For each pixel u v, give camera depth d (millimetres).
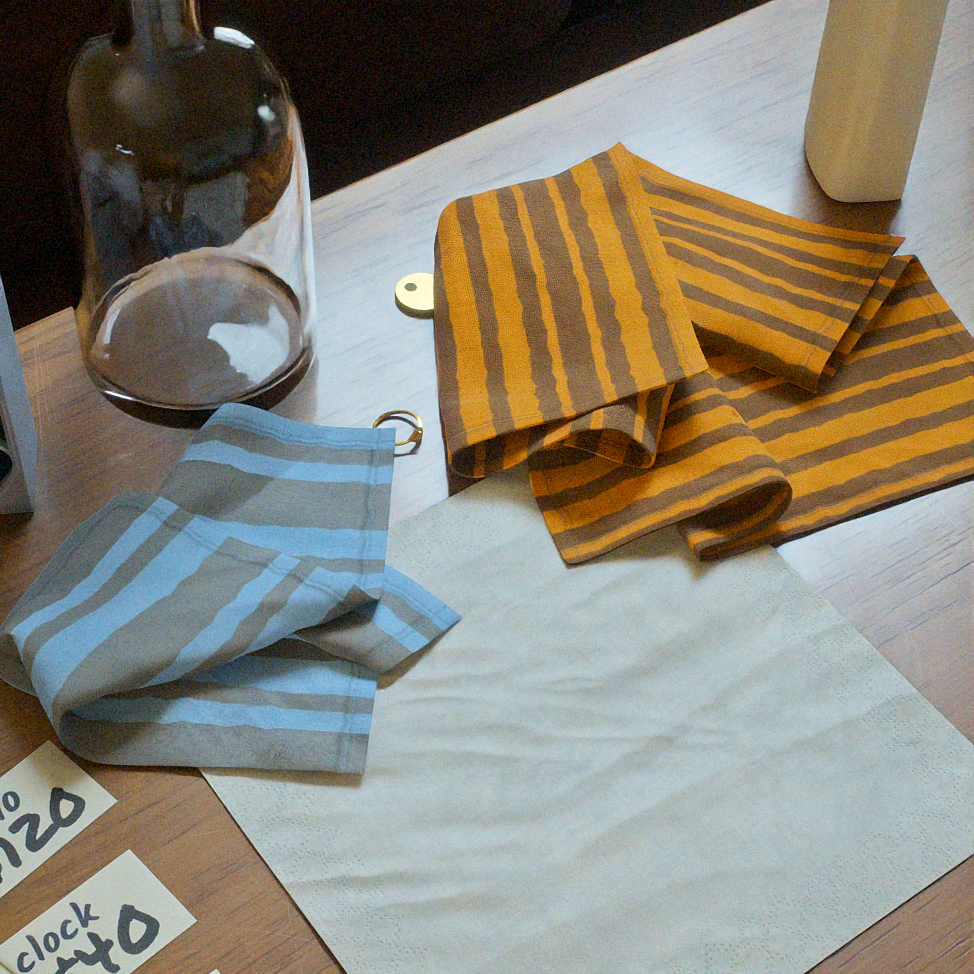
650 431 707
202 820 618
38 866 606
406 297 779
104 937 590
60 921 593
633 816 623
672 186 831
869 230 818
